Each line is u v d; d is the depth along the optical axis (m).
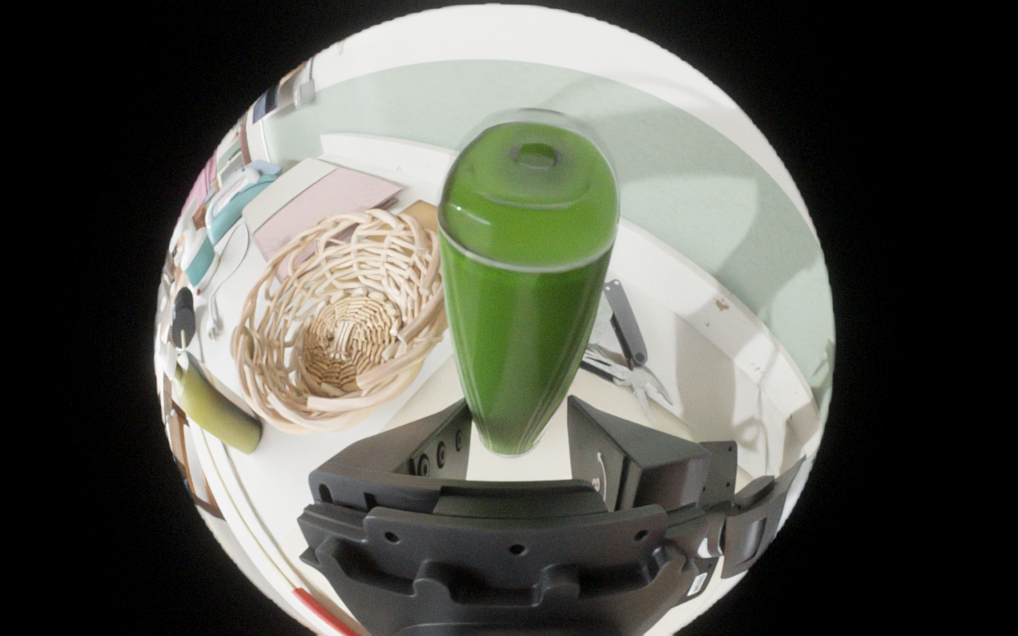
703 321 0.306
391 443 0.076
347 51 0.266
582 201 0.065
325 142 0.572
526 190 0.067
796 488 0.061
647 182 0.268
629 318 0.310
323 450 0.261
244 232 0.468
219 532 0.678
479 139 0.083
